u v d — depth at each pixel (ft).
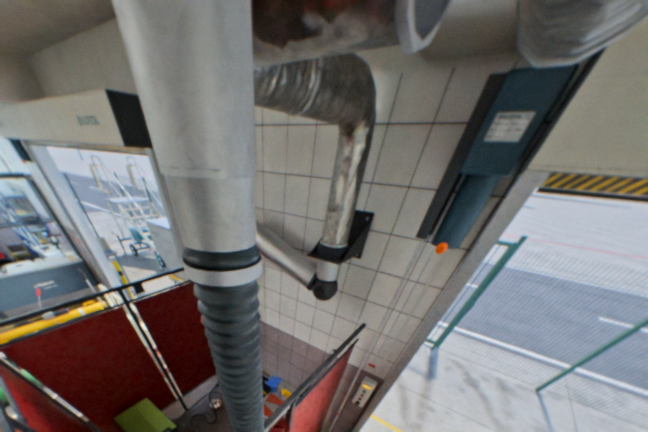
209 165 0.496
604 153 1.878
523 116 2.102
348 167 3.015
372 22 0.649
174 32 0.368
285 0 0.681
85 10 4.491
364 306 5.011
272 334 7.792
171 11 0.353
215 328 0.857
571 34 0.700
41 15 4.765
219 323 0.850
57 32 5.474
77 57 5.949
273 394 8.320
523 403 12.286
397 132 3.144
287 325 7.020
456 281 3.534
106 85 5.894
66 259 16.600
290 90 1.756
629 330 9.662
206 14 0.363
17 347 5.092
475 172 2.475
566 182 2.433
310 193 4.327
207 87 0.417
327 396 6.357
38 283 15.606
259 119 4.125
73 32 5.427
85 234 14.202
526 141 2.169
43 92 7.825
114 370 7.170
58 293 16.693
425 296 4.134
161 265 23.688
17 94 7.504
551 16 0.617
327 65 1.850
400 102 2.969
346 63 2.005
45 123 7.260
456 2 1.661
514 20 1.827
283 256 4.417
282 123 3.937
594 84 1.744
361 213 3.972
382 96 3.036
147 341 7.507
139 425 7.521
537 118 2.065
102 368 6.838
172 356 8.732
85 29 5.248
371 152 3.436
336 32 0.705
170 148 0.481
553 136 1.975
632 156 1.815
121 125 5.316
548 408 12.104
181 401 10.417
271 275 6.204
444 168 3.068
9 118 8.735
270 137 4.187
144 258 25.659
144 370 8.052
